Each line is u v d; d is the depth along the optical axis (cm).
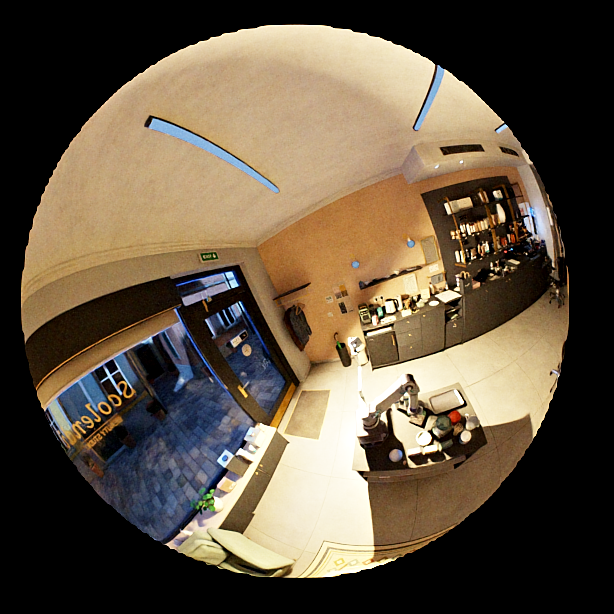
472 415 31.0
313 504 58.9
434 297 158.9
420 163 86.4
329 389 215.8
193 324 130.6
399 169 127.6
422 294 170.1
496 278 87.6
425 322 151.5
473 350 111.6
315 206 194.5
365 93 26.7
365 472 59.4
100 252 47.2
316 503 59.3
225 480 65.8
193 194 75.0
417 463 34.4
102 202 25.5
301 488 79.6
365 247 193.9
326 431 144.2
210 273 168.2
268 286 258.3
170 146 31.9
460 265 128.5
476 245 112.8
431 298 160.9
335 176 129.2
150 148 25.1
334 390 209.2
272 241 244.8
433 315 144.2
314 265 233.2
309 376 271.7
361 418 63.3
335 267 221.7
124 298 68.8
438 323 143.6
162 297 100.3
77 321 29.9
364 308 191.9
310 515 47.1
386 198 156.0
